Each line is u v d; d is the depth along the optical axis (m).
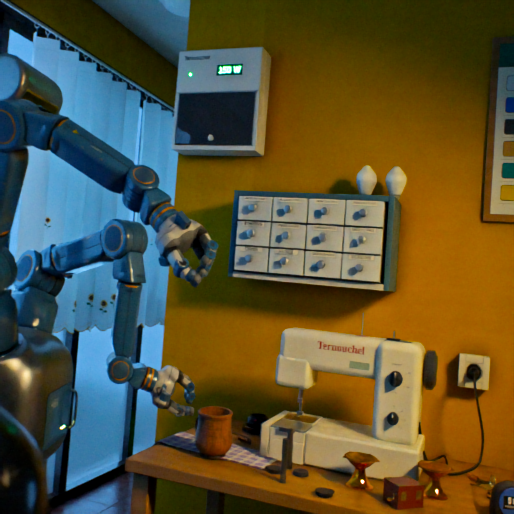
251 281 1.907
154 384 1.592
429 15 1.770
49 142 1.246
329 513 1.205
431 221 1.729
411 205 1.751
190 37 2.043
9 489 0.361
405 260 1.747
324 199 1.654
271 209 1.710
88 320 3.092
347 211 1.632
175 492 1.949
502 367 1.638
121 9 3.285
